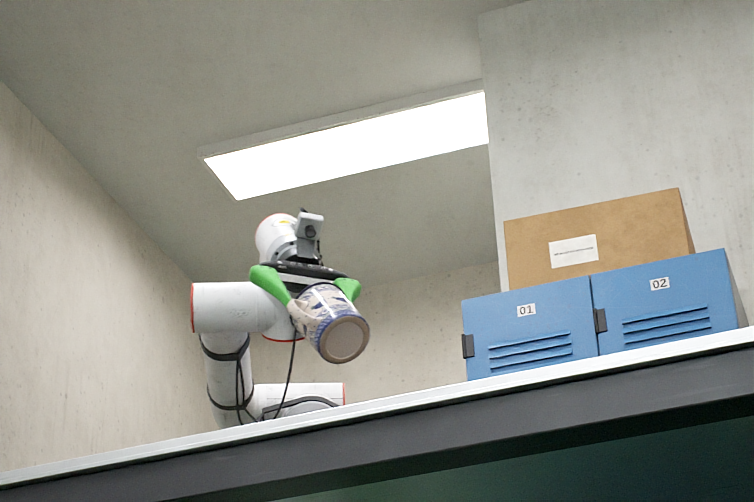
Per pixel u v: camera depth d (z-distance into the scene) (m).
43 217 4.659
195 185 5.111
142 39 4.438
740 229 3.754
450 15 4.393
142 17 4.353
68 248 4.775
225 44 4.471
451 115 4.744
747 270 3.692
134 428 4.957
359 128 4.787
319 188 5.154
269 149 4.869
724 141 3.894
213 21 4.379
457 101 4.682
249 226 5.348
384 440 1.513
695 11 4.128
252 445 1.566
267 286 2.123
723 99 3.958
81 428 4.614
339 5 4.338
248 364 2.503
